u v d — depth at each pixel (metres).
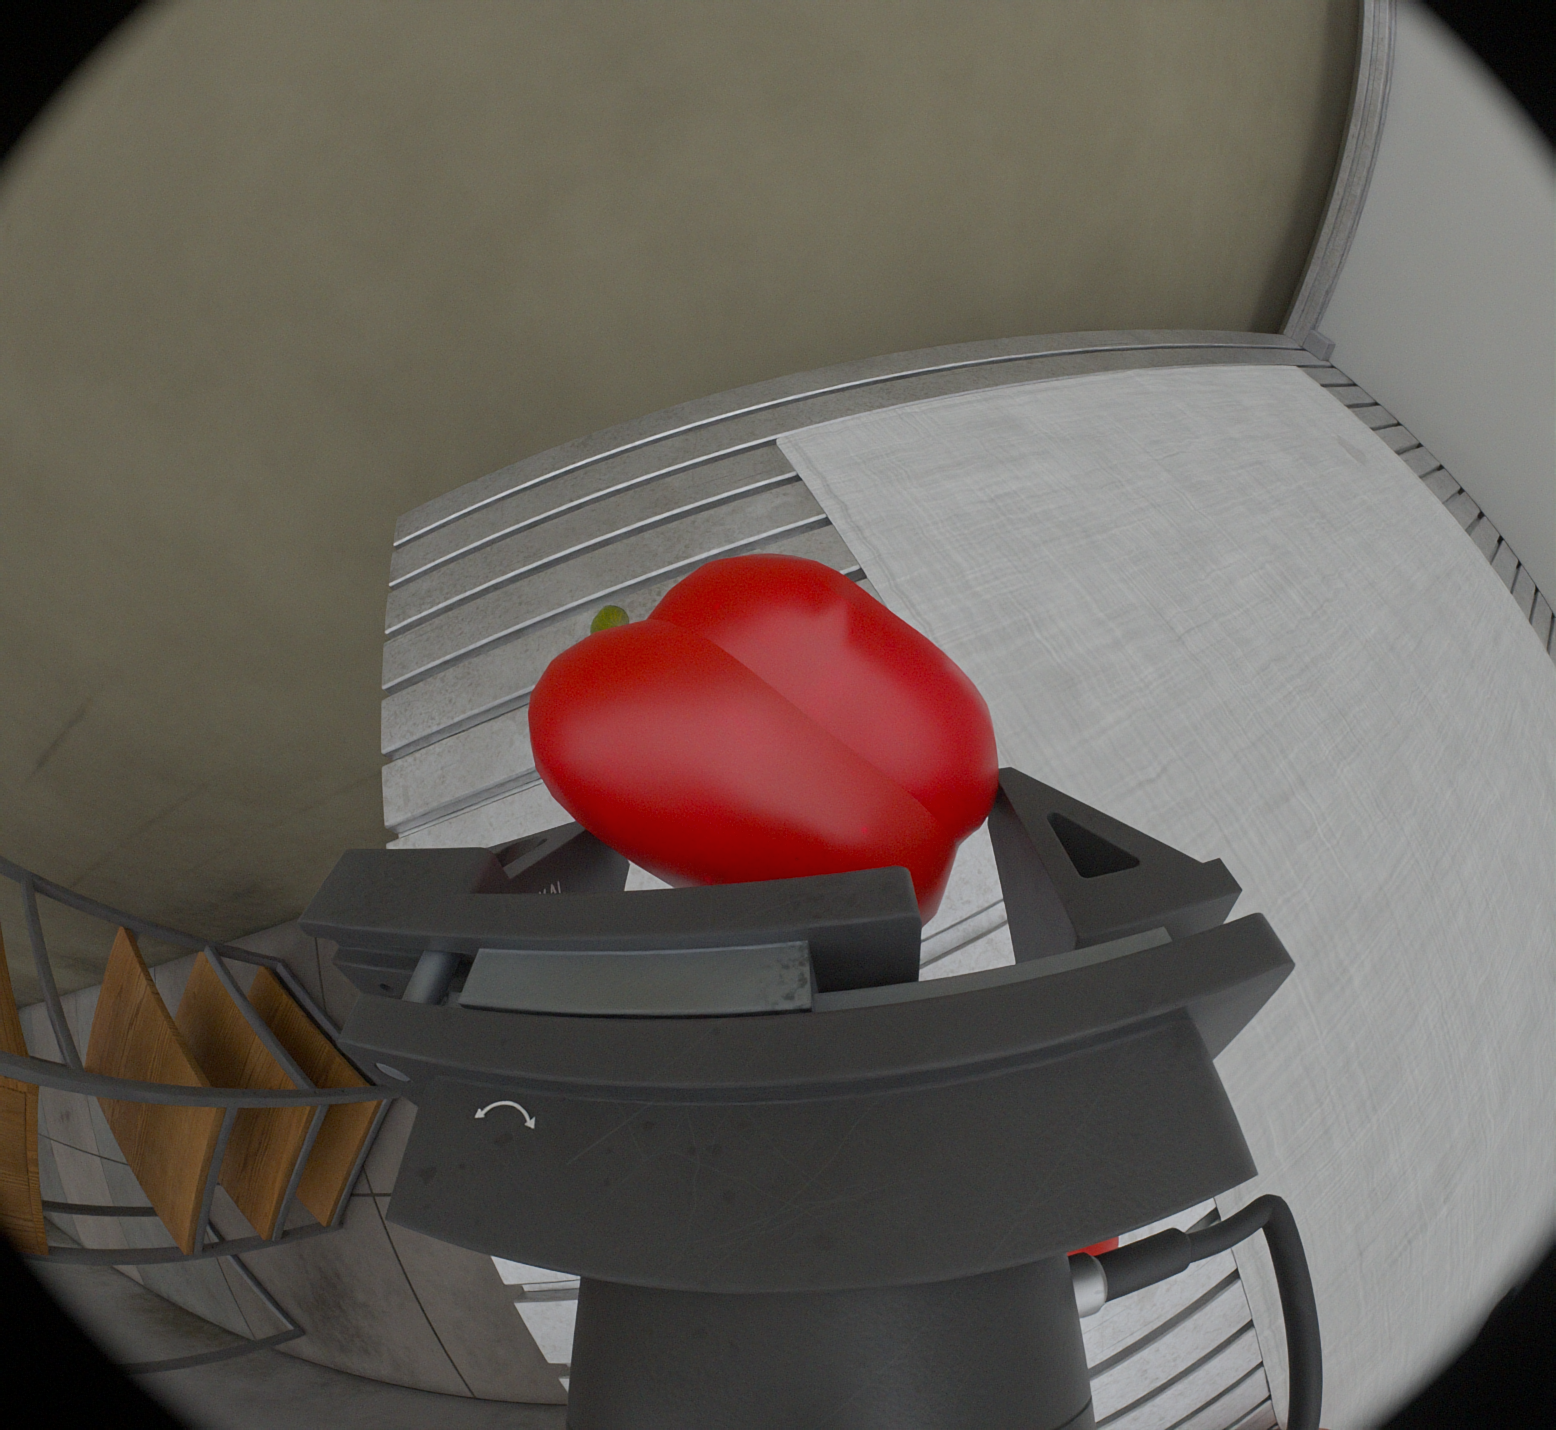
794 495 0.340
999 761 0.242
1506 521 0.303
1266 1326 0.073
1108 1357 0.098
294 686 0.528
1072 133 0.319
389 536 0.455
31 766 0.309
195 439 0.269
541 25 0.161
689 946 0.056
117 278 0.122
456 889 0.064
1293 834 0.206
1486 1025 0.113
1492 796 0.183
